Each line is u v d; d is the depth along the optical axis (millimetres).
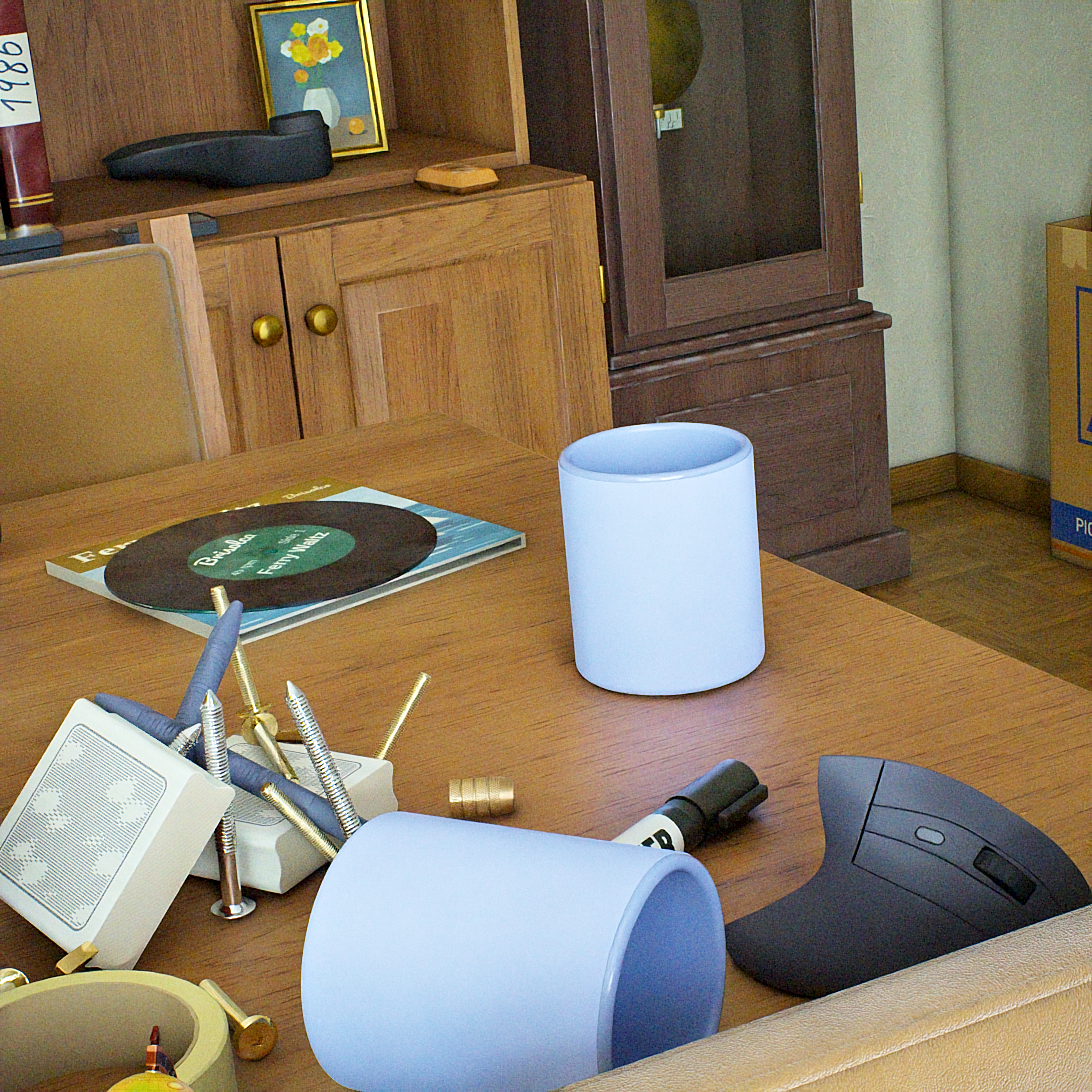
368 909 651
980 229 3498
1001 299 3491
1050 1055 494
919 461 3644
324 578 1141
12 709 1032
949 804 712
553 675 1014
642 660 972
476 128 2841
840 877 717
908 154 3497
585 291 2666
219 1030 681
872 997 486
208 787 778
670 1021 685
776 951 728
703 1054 470
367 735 967
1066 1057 496
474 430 1423
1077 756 884
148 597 1136
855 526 3263
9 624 1146
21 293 1425
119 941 772
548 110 3041
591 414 2710
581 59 2930
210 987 755
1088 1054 499
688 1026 682
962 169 3504
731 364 3095
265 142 2648
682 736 936
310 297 2502
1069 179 3291
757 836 842
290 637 1091
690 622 965
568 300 2658
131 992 713
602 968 614
